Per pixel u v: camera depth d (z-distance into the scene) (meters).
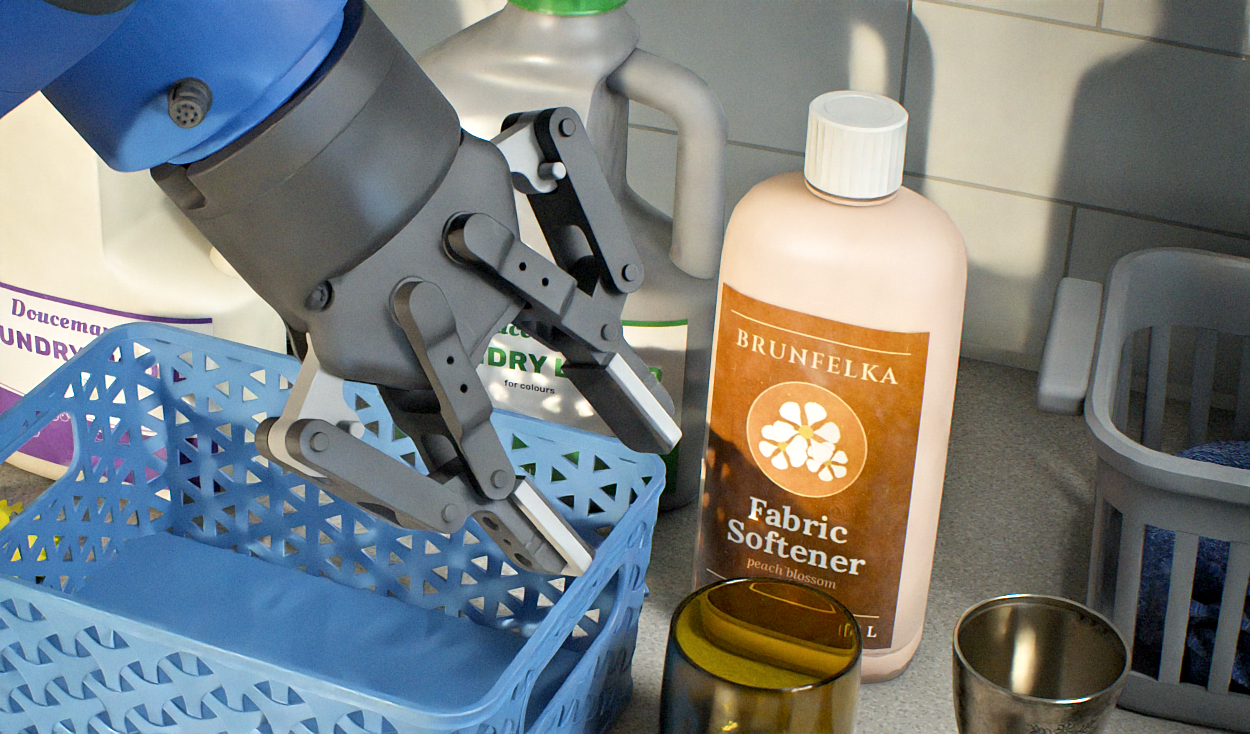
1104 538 0.973
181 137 0.595
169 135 0.595
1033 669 0.884
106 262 1.080
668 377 1.094
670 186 1.295
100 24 0.501
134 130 0.597
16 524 1.021
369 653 1.036
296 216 0.613
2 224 1.098
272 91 0.602
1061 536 1.119
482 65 1.051
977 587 1.084
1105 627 0.857
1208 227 1.180
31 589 0.891
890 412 0.945
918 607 1.010
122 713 0.905
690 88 1.048
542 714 0.904
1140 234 1.198
